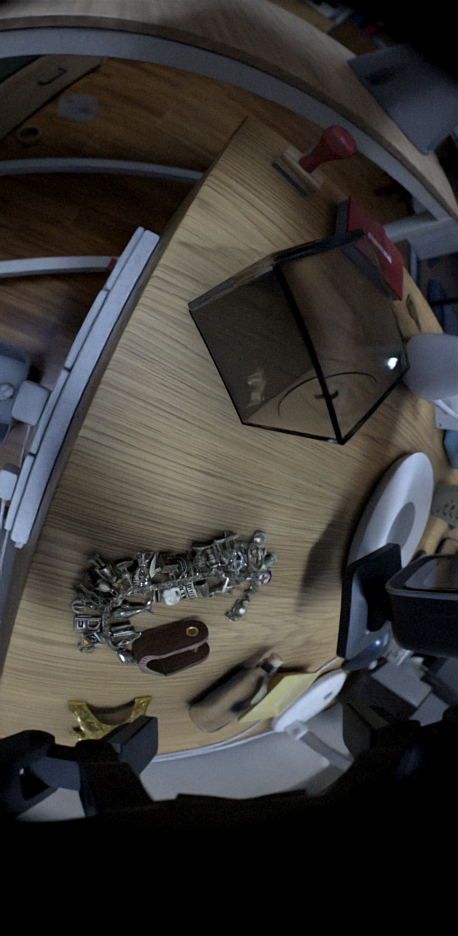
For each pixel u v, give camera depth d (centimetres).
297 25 15.5
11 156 68.1
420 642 9.4
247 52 12.7
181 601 17.3
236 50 12.6
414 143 24.0
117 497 15.3
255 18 12.7
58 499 14.2
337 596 24.2
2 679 12.9
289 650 22.6
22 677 13.4
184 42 12.0
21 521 24.7
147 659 14.5
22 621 13.6
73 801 9.7
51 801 8.7
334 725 27.9
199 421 16.7
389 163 25.5
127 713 16.6
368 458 23.2
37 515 24.6
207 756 21.5
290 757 21.0
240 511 18.2
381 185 143.2
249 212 17.0
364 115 18.7
